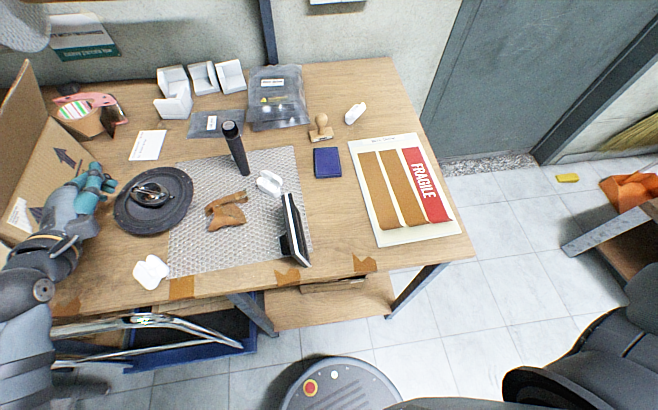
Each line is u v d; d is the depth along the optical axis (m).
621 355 0.168
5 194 0.467
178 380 1.166
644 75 1.236
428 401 0.239
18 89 0.466
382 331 1.263
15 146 0.477
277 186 0.660
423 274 0.791
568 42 1.162
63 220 0.415
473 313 1.302
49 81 0.886
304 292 1.175
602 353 0.167
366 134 0.785
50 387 0.333
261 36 0.862
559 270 1.405
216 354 1.065
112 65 0.870
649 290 0.178
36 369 0.323
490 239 1.486
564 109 1.496
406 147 0.756
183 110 0.788
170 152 0.751
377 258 0.608
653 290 0.176
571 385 0.147
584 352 0.176
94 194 0.459
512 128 1.557
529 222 1.536
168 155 0.746
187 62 0.894
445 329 1.268
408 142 0.764
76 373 1.180
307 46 0.908
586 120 1.426
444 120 1.428
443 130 1.489
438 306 1.317
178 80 0.869
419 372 1.185
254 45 0.881
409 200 0.673
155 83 0.889
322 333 1.258
